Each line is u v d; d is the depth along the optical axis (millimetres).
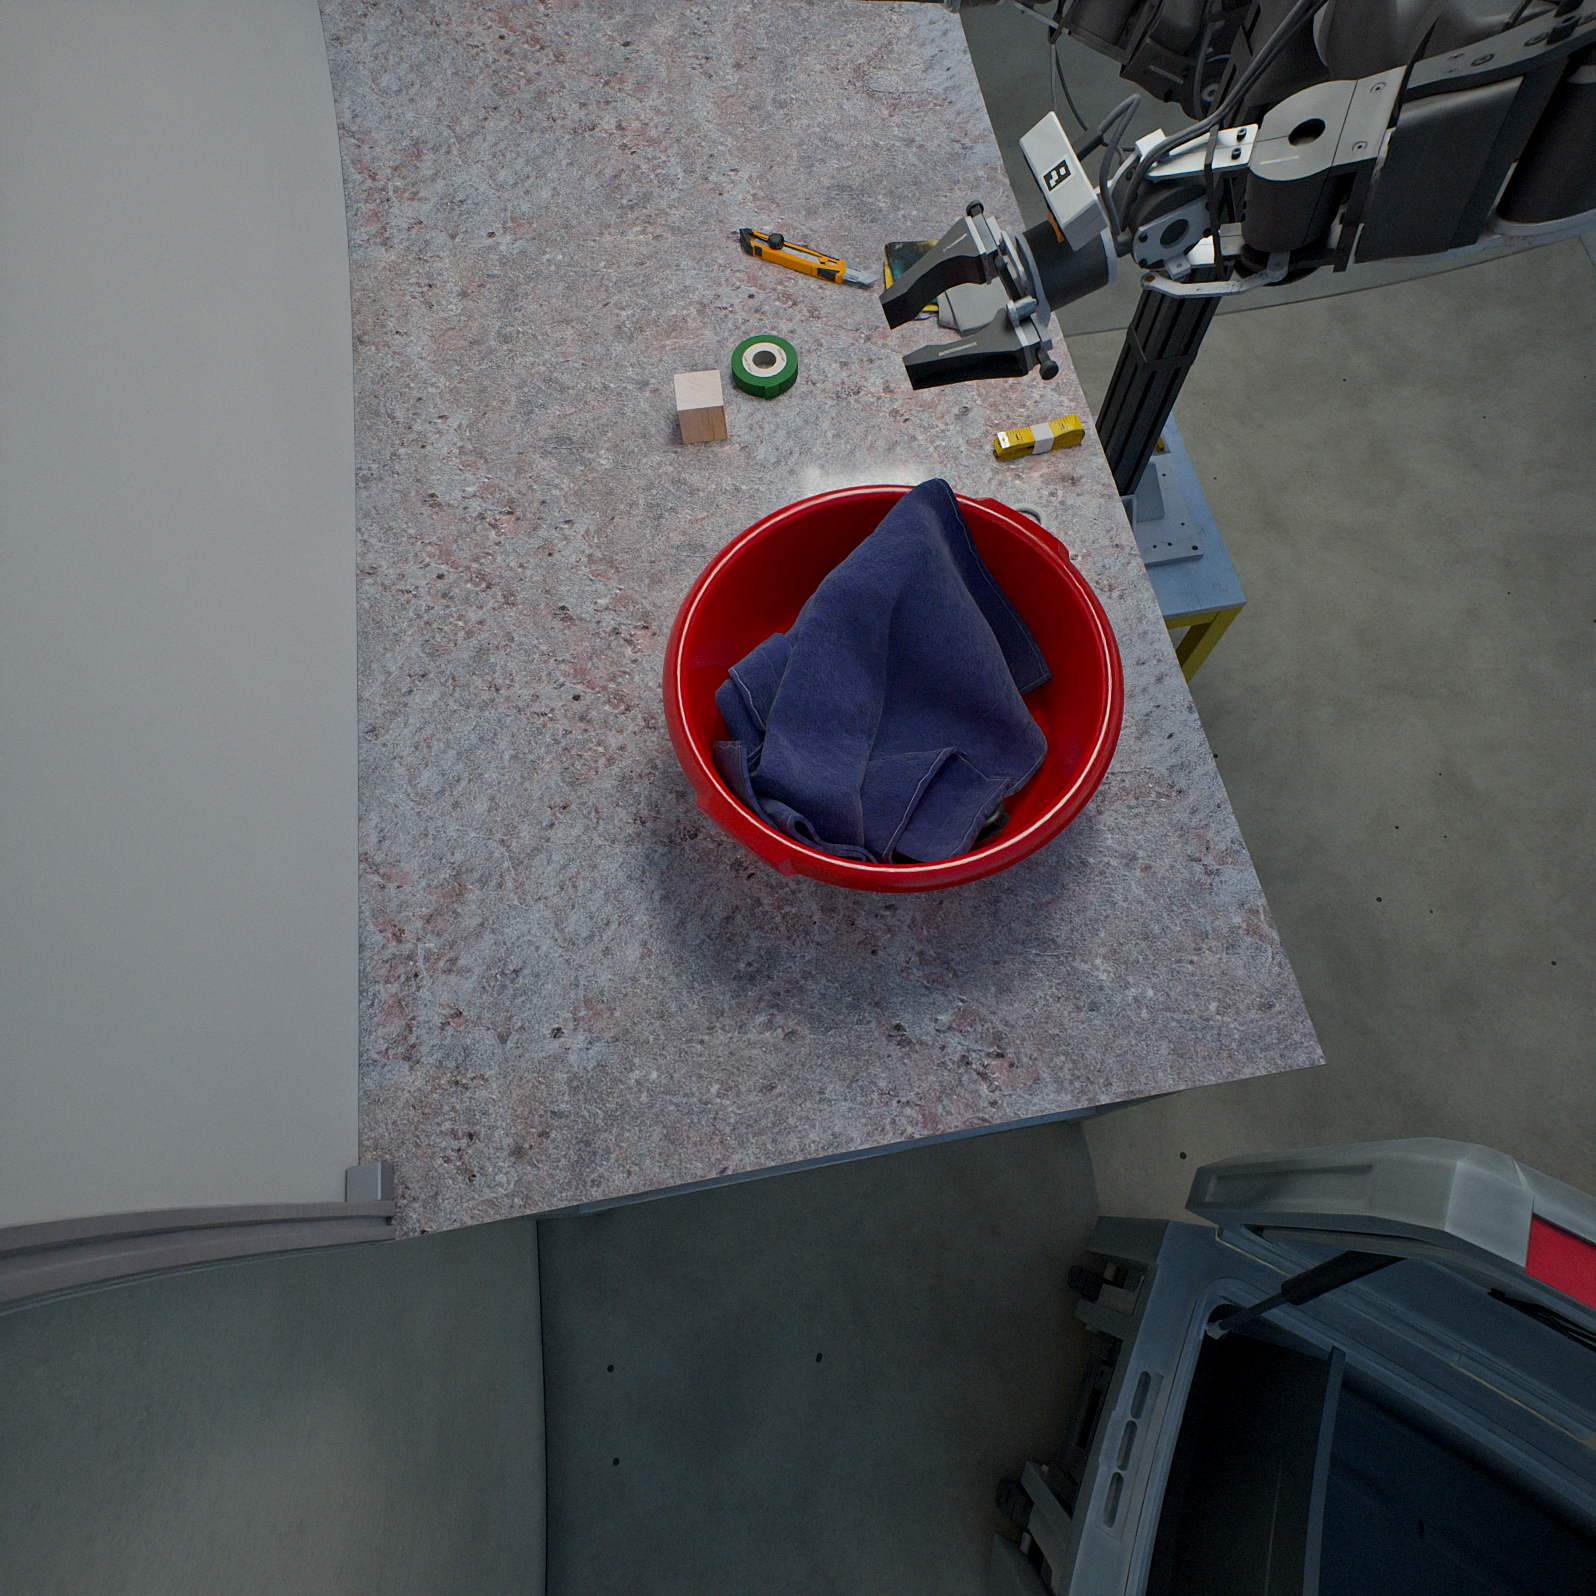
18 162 672
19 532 568
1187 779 944
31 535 576
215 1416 735
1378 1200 772
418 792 946
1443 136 600
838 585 841
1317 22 788
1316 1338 1158
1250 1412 1280
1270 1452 1202
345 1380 905
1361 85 627
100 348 679
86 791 572
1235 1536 1218
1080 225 634
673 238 1217
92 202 725
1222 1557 1232
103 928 567
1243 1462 1251
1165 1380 1118
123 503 659
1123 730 964
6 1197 491
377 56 1325
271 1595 801
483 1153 824
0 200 644
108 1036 558
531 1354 1426
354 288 1188
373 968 883
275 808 781
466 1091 842
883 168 1259
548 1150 824
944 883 767
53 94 733
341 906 868
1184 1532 1333
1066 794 788
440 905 904
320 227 1132
